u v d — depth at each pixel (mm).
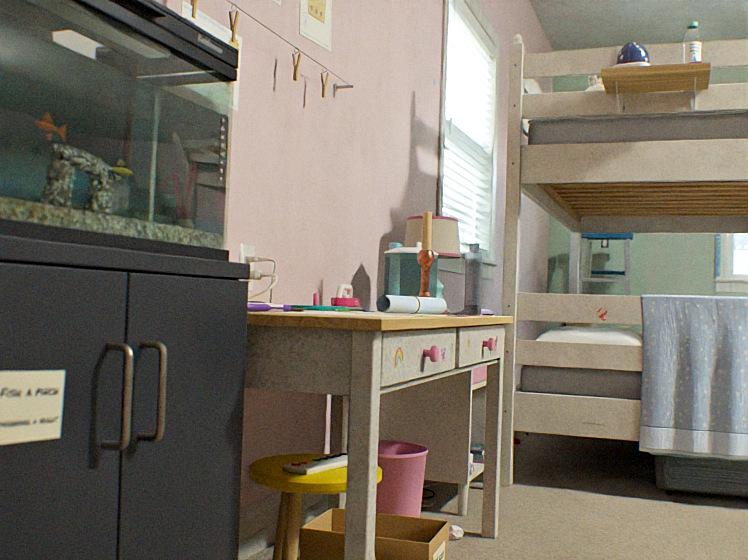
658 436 2738
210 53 1196
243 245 1972
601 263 6467
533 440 3953
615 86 2758
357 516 1303
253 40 2005
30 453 866
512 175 2958
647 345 2778
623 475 3172
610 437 2812
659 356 2756
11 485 842
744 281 6062
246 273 1297
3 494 831
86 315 947
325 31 2405
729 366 2668
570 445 3841
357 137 2667
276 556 1706
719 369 2692
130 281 1023
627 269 5864
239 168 1956
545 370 2947
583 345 2858
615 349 2820
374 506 1325
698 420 2692
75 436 933
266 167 2084
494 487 2249
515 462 3374
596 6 5659
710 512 2612
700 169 2749
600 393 2874
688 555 2138
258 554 2034
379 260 2888
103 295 975
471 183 4148
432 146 3475
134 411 1035
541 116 2946
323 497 2433
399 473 2064
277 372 1376
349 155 2605
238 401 1283
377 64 2827
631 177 2827
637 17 5838
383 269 2929
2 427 829
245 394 2006
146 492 1062
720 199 3863
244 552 1987
